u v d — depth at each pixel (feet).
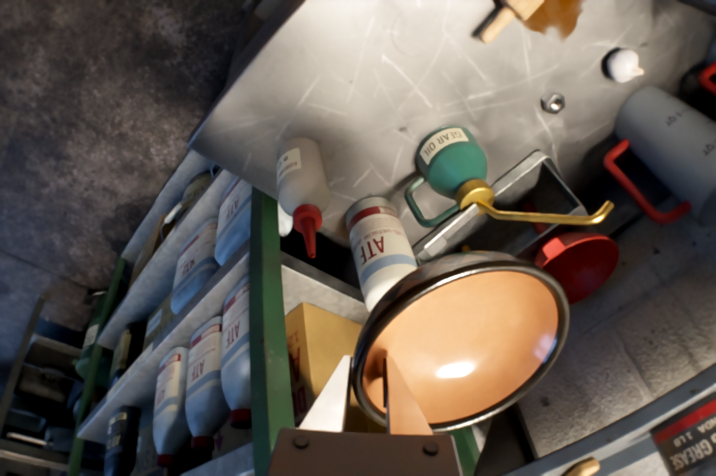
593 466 1.092
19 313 6.123
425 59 1.463
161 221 4.780
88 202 4.845
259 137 1.583
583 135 1.874
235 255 2.013
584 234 1.584
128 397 2.830
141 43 3.605
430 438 0.485
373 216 1.818
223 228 2.669
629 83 1.672
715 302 1.517
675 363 1.557
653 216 1.512
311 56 1.379
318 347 2.110
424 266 0.696
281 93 1.464
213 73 4.045
